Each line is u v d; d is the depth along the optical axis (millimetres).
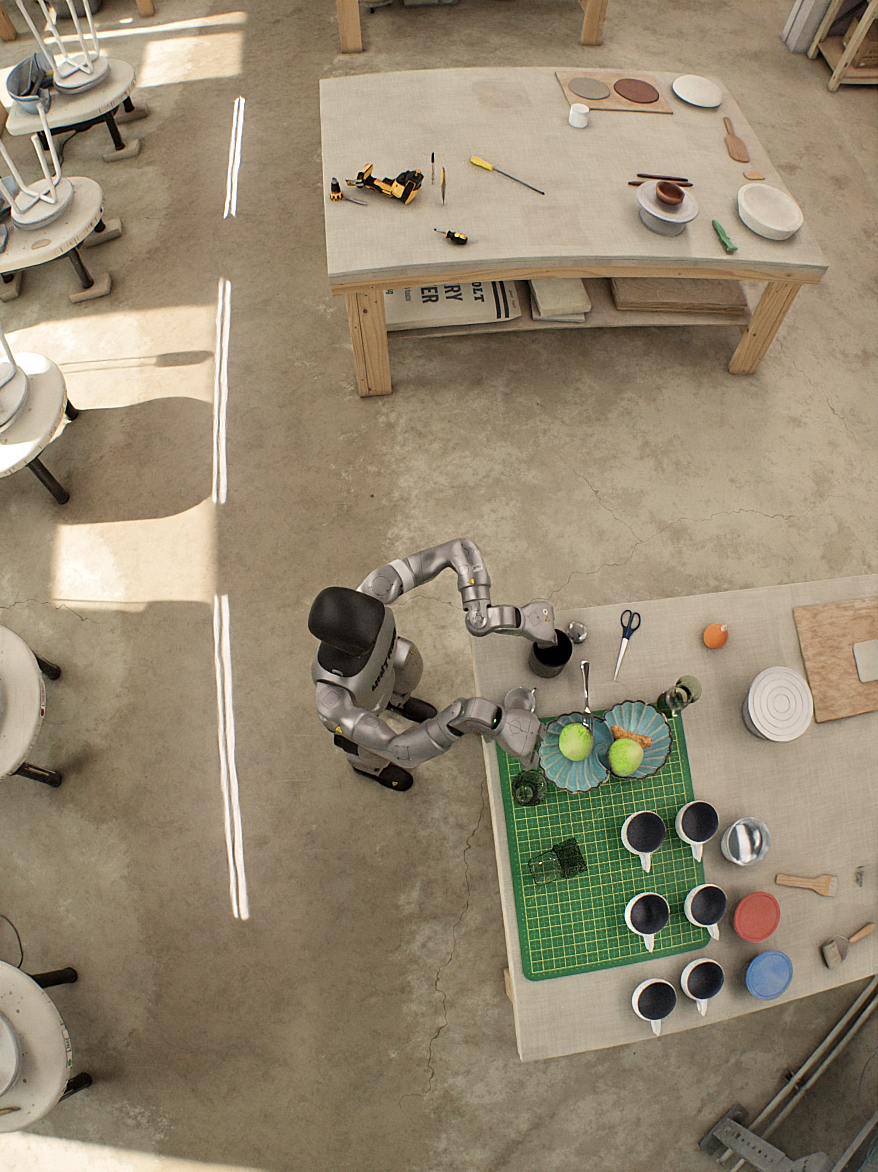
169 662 2812
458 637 2826
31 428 2665
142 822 2629
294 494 3013
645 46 4067
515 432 3083
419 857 2589
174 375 3208
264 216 3509
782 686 1768
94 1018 2394
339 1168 2227
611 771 1800
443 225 2437
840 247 3470
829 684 1860
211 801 2654
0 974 2056
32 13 4389
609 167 2548
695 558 2907
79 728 2737
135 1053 2357
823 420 3108
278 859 2590
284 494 3014
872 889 1696
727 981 1647
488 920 2517
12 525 3005
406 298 2875
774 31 4176
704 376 3171
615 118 2659
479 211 2459
